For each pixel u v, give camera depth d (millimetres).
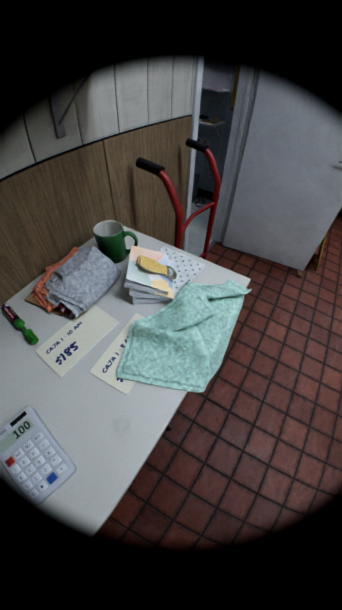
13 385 397
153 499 985
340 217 2850
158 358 447
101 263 539
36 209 490
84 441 350
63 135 447
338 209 1537
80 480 313
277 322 1694
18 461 305
